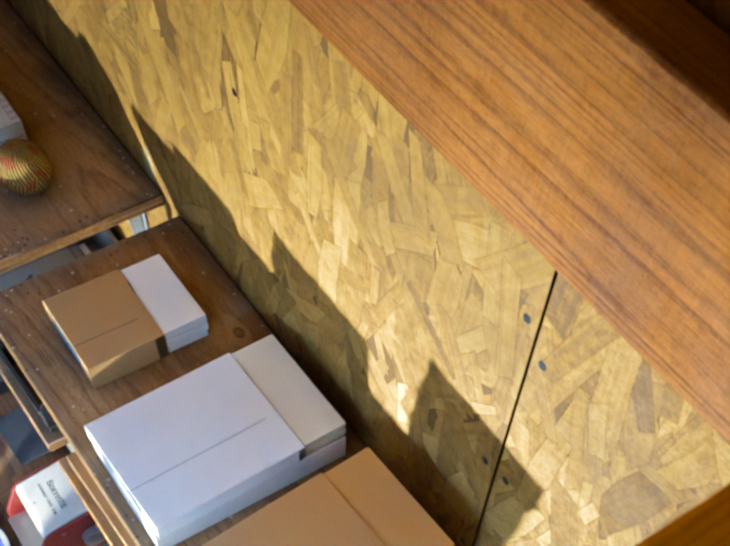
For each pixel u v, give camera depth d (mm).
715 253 398
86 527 1647
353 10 533
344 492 829
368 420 959
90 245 1570
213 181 981
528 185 481
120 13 958
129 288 1032
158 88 977
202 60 844
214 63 826
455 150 520
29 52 1253
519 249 583
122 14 954
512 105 460
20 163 1083
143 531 937
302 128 747
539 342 618
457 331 704
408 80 523
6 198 1130
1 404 1903
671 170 395
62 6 1107
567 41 407
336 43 566
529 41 427
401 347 802
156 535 896
